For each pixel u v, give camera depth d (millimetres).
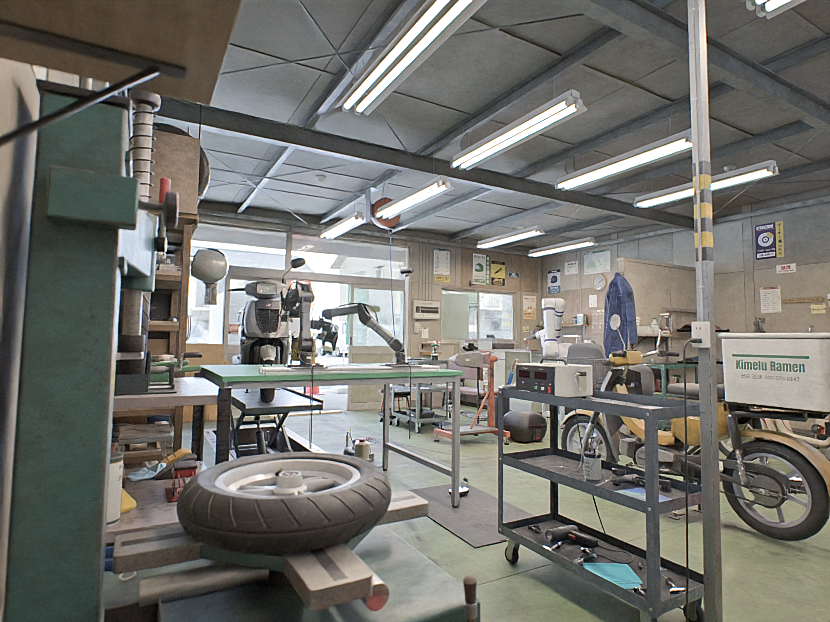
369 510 869
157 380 1835
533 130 3216
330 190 5704
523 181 4919
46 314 746
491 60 3016
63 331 755
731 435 2586
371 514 874
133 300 1190
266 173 5133
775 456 2502
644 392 4462
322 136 3888
